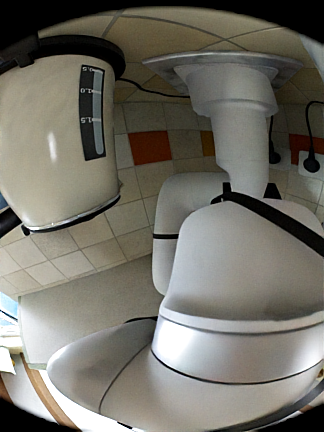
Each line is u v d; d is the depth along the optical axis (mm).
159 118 294
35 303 301
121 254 449
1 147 52
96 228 372
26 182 78
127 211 391
